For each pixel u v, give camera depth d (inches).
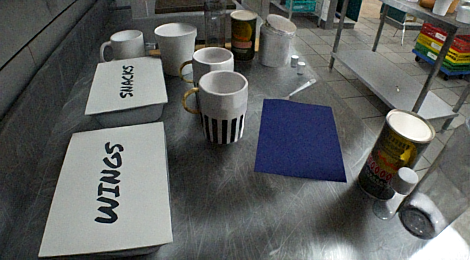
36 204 13.50
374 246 11.96
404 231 12.49
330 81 96.87
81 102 21.74
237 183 15.34
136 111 18.23
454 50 93.54
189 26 24.91
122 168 13.31
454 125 76.67
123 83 20.13
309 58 112.51
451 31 47.96
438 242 11.82
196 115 20.44
